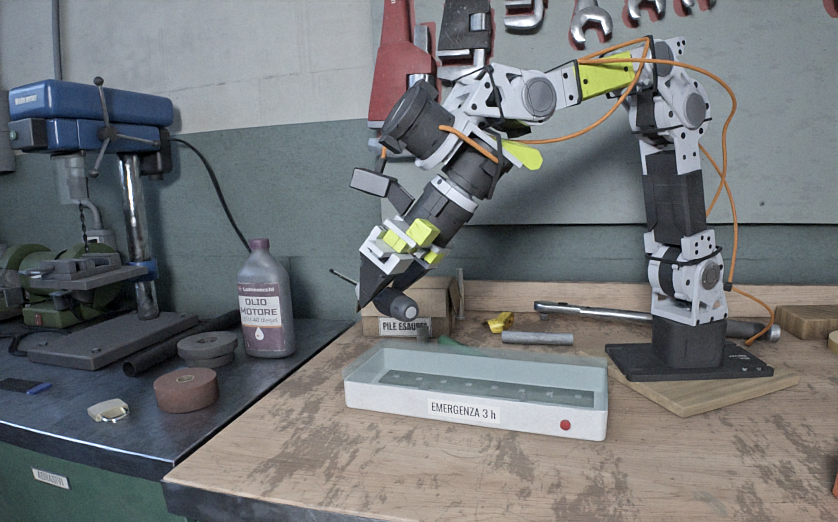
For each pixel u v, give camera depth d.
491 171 0.480
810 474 0.433
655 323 0.708
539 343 0.839
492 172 0.481
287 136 1.137
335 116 1.099
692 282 0.631
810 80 0.829
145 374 0.863
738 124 0.877
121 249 1.322
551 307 0.891
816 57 0.818
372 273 0.478
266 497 0.454
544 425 0.547
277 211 1.181
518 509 0.426
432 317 0.891
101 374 0.862
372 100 0.965
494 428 0.572
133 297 1.343
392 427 0.583
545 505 0.430
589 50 0.917
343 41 1.062
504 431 0.564
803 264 0.925
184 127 1.199
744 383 0.615
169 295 1.309
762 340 0.809
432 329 0.895
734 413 0.569
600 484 0.455
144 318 1.116
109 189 1.294
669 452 0.499
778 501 0.401
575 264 1.037
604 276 1.027
